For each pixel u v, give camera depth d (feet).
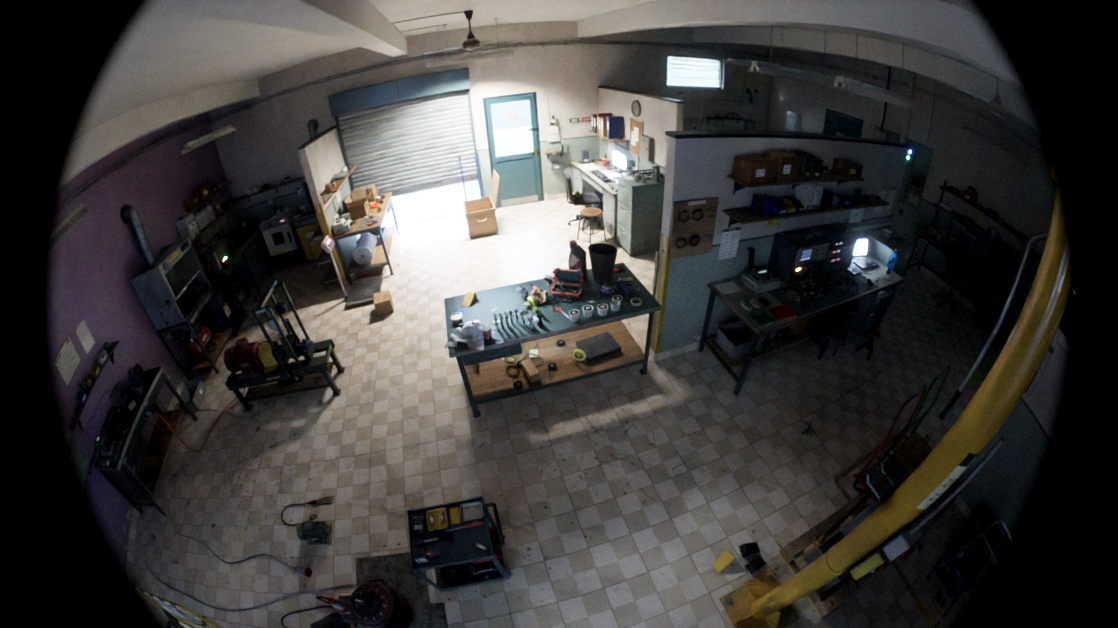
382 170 19.774
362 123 18.003
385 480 8.921
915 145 13.926
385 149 19.205
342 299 16.175
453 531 6.111
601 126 19.642
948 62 6.651
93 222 6.336
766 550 6.806
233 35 5.304
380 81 17.316
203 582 5.404
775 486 8.098
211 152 15.071
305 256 19.358
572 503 8.402
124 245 8.398
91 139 3.883
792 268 10.294
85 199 5.660
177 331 11.638
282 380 11.279
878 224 12.066
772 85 23.130
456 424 10.481
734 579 6.411
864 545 3.169
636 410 10.596
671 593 6.396
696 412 10.337
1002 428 4.752
